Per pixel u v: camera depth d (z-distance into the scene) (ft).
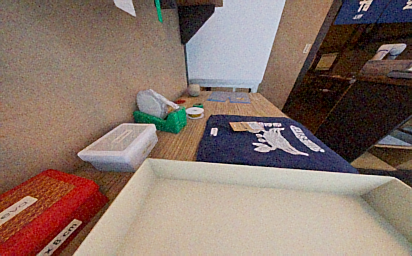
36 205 0.331
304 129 0.931
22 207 0.326
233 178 0.515
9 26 0.404
